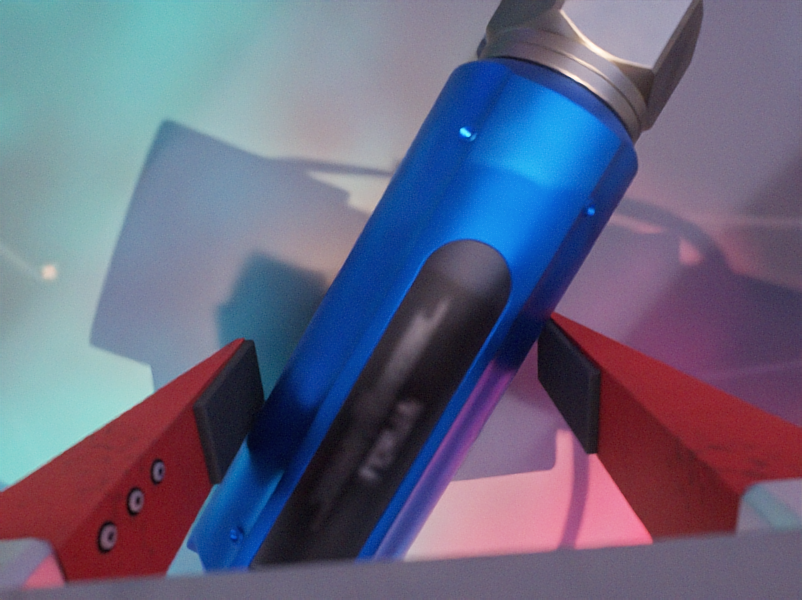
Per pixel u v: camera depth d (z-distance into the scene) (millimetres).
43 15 115
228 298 126
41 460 129
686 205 130
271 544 89
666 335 134
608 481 139
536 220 83
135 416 79
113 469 64
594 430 85
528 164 82
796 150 129
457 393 87
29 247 121
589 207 89
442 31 120
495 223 83
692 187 129
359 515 88
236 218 123
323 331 95
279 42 118
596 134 83
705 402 67
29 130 118
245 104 120
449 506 137
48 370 126
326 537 88
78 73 117
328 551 88
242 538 91
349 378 87
